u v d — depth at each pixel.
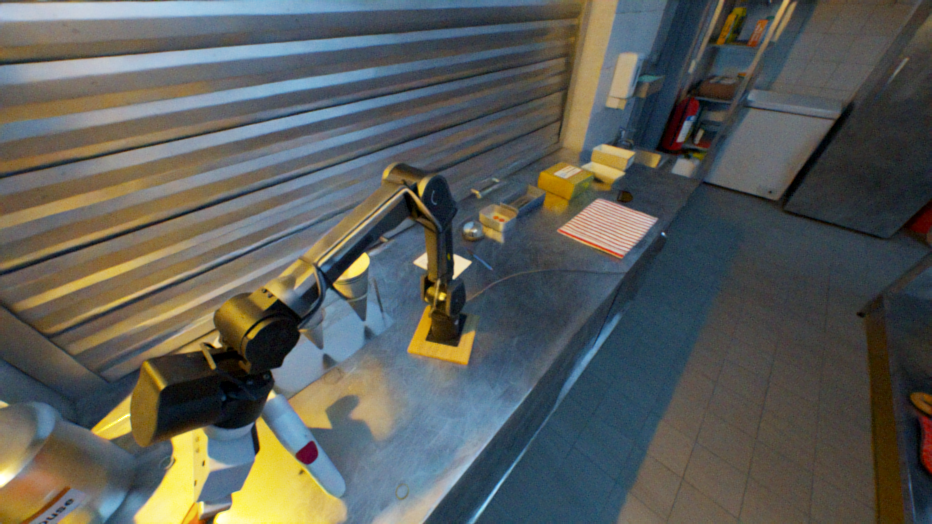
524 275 0.948
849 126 2.477
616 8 1.316
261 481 0.547
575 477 1.360
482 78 1.132
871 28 2.657
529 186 1.305
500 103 1.257
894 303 1.808
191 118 0.621
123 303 0.661
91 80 0.513
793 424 1.526
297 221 0.853
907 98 2.242
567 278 0.938
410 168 0.466
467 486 0.793
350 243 0.391
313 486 0.541
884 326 1.975
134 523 0.504
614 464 1.398
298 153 0.789
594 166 1.505
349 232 0.378
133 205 0.609
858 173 2.559
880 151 2.432
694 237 2.706
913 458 1.203
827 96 2.985
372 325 0.800
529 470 1.381
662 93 2.629
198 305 0.763
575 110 1.624
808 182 2.777
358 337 0.772
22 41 0.459
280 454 0.579
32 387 0.580
